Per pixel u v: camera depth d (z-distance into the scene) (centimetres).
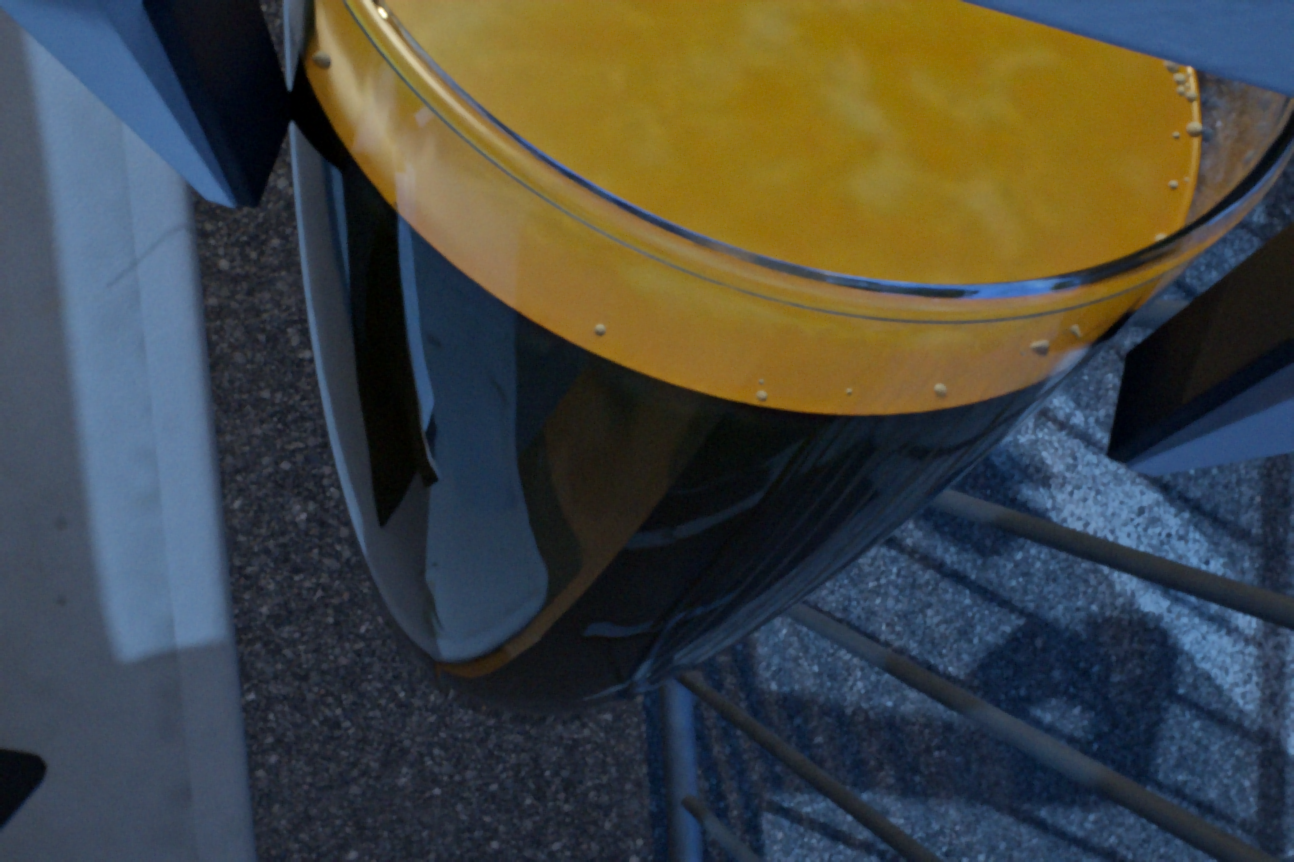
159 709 53.5
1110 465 160.1
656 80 12.3
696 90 12.3
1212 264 161.4
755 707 147.9
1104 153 13.0
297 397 127.0
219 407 124.7
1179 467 12.0
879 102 12.7
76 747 52.7
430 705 135.3
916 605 153.3
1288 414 10.0
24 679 51.7
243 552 127.1
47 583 51.5
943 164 12.5
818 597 148.8
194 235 52.4
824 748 151.6
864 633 151.4
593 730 141.7
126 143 50.5
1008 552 156.7
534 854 141.2
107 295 51.0
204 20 10.1
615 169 11.7
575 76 12.1
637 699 142.9
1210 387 10.5
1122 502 161.3
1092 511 160.0
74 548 51.7
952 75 13.1
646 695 143.2
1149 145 13.2
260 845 131.2
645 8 12.6
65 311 50.5
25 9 9.3
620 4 12.6
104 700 52.8
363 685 132.7
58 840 52.9
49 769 52.4
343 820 133.7
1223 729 171.3
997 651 157.9
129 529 52.3
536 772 140.1
